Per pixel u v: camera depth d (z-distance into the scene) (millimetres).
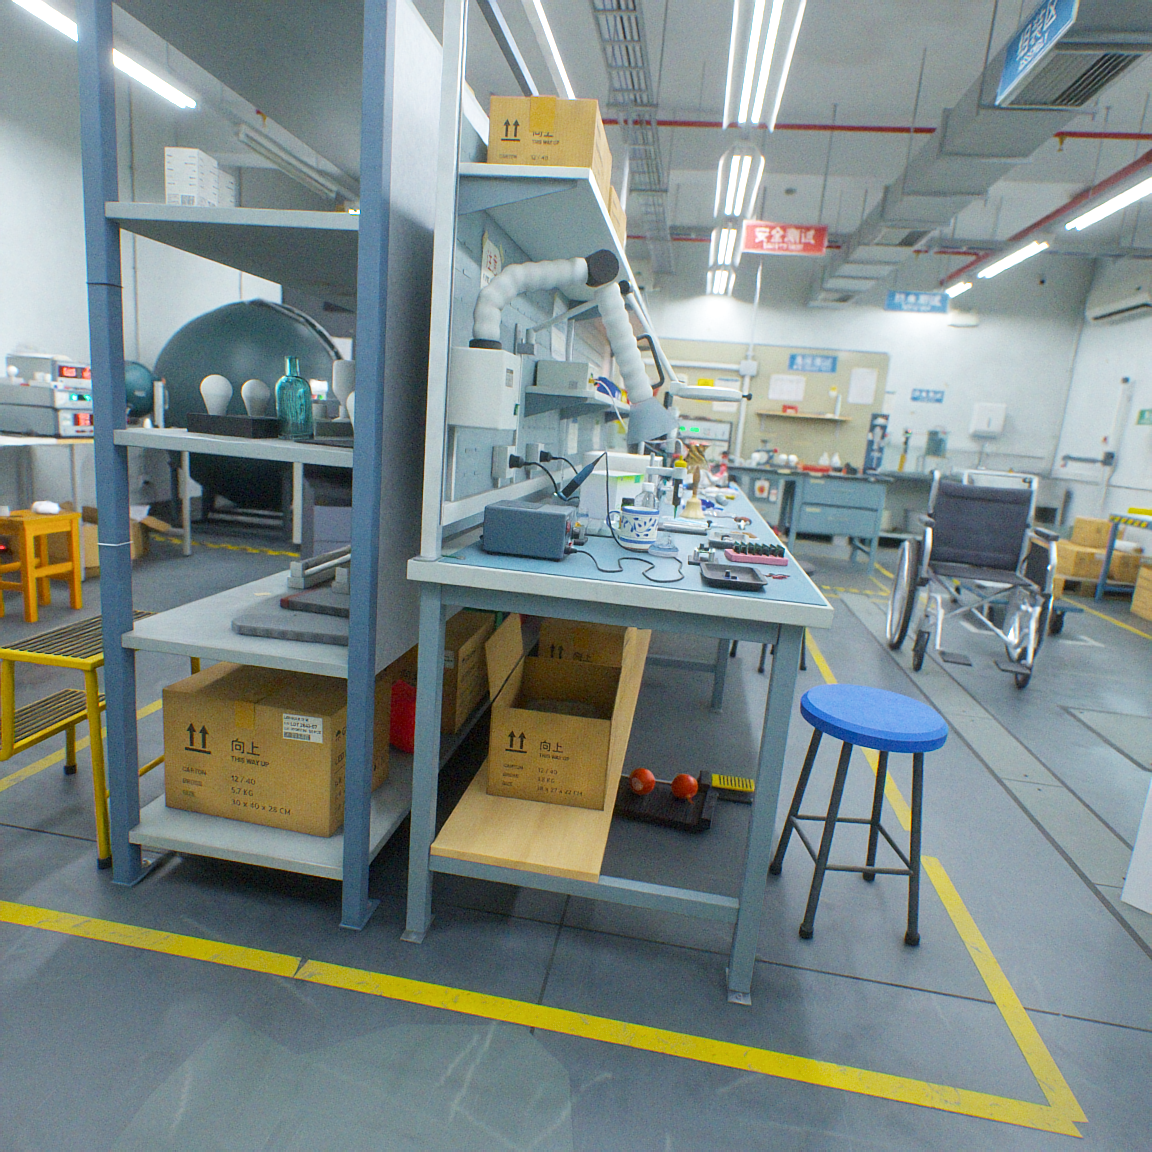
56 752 2139
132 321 5682
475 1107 1155
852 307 8246
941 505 3828
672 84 4896
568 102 1362
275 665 1445
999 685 3517
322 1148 1072
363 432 1327
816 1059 1300
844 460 6728
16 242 4667
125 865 1585
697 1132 1146
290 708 1570
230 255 1598
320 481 3718
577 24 4255
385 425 1373
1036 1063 1330
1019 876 1923
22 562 3193
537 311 2057
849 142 5180
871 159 5177
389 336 1347
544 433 2343
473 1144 1097
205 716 1608
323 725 1557
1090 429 7521
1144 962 1629
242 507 6409
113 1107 1107
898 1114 1206
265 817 1626
